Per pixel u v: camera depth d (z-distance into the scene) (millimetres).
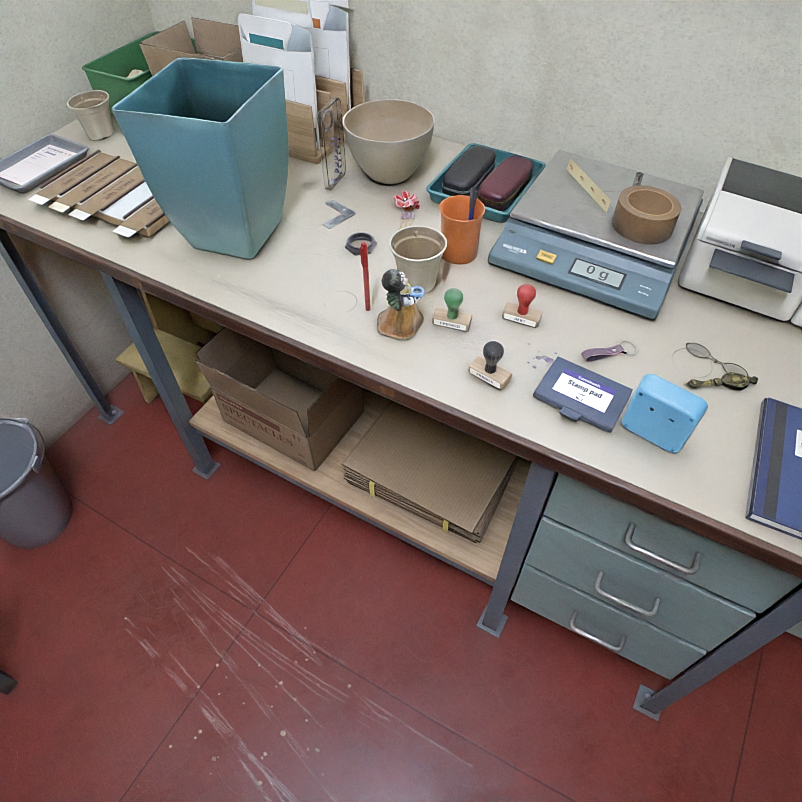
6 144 1348
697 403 753
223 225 1003
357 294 1018
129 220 1118
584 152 1235
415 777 1262
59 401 1778
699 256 960
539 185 1105
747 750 1283
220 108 1033
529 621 1476
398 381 896
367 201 1194
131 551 1593
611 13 1030
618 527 907
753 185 1050
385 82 1351
